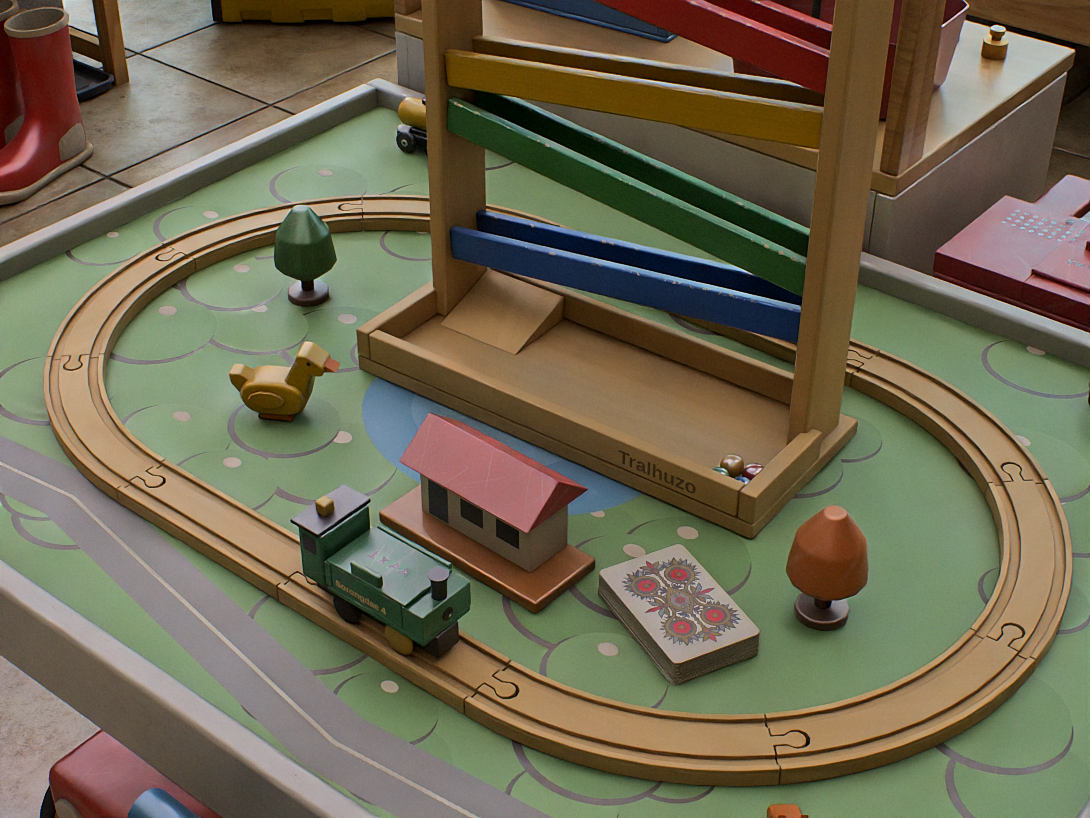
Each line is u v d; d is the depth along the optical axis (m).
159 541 0.996
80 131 2.463
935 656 0.916
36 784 1.469
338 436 1.086
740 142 1.307
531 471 0.941
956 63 1.404
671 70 1.007
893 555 0.988
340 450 1.074
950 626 0.936
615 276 1.075
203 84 2.725
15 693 1.562
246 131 2.578
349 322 1.204
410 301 1.163
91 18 2.962
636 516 1.018
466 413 1.104
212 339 1.184
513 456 0.952
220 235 1.286
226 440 1.082
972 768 0.848
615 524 1.011
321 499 0.902
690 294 1.043
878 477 1.052
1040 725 0.873
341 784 0.837
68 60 2.387
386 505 1.026
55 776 1.271
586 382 1.119
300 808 0.810
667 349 1.138
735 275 1.053
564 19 1.483
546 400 1.062
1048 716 0.878
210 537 0.986
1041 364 1.161
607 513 1.020
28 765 1.487
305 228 1.187
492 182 1.388
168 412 1.108
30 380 1.140
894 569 0.977
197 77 2.756
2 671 1.586
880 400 1.121
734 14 0.931
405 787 0.836
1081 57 2.832
